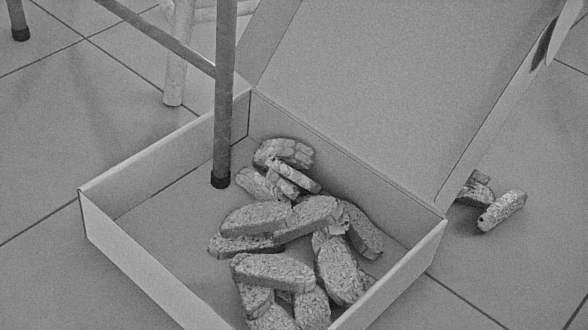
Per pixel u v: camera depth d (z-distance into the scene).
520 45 0.862
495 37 0.877
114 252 0.896
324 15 0.996
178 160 1.006
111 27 1.298
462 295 0.929
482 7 0.887
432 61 0.914
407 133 0.925
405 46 0.934
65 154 1.052
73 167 1.034
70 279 0.894
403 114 0.929
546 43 0.805
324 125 0.985
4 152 1.045
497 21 0.877
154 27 0.949
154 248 0.939
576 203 1.070
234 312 0.877
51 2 1.338
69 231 0.949
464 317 0.904
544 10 0.851
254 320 0.846
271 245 0.940
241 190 1.028
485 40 0.883
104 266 0.912
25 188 0.997
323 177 1.030
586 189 1.094
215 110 0.928
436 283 0.939
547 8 0.849
